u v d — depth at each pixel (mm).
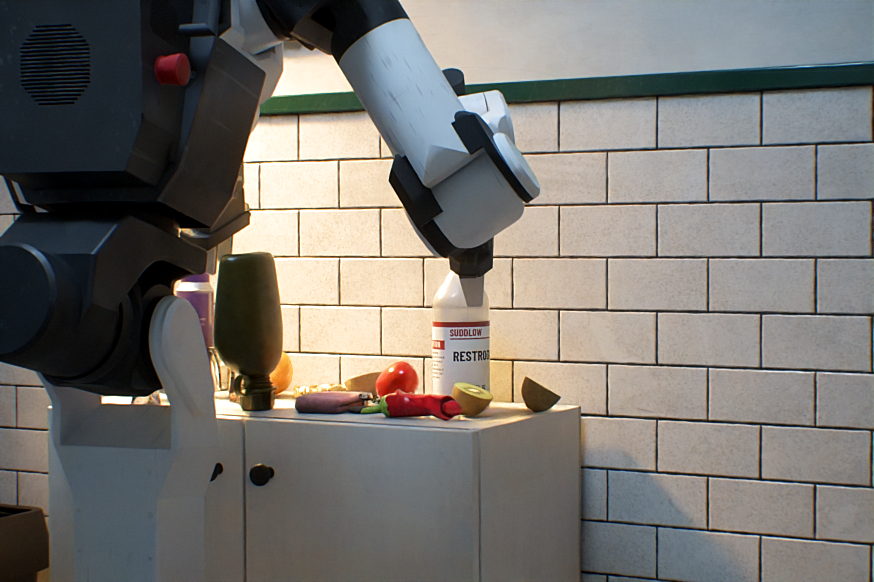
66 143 1578
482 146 1599
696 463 2202
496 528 2028
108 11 1553
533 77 2309
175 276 1743
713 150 2179
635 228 2236
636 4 2230
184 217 1765
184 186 1642
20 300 1487
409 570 2018
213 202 1704
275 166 2525
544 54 2300
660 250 2219
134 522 1682
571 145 2280
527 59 2313
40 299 1480
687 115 2195
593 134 2263
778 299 2141
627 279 2244
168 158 1616
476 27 2351
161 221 1673
